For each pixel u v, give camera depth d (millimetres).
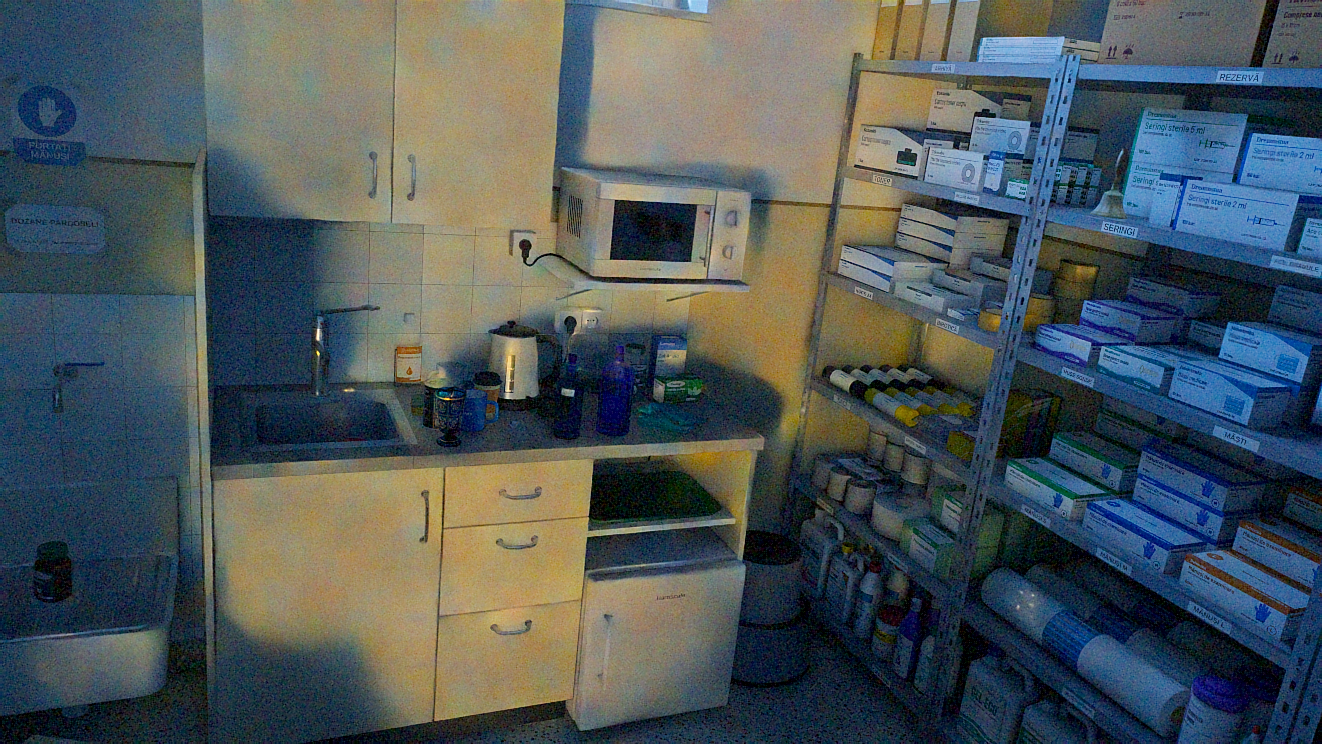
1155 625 2545
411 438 2480
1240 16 1990
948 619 2788
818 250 3367
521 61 2484
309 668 2468
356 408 2708
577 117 2898
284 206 2365
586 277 2698
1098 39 2879
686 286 2758
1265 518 2187
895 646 3077
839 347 3525
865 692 3191
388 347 2871
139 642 2395
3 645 2277
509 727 2830
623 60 2901
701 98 3034
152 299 2586
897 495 3226
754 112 3118
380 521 2426
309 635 2442
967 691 2768
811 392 3496
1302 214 1907
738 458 2886
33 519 2605
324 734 2539
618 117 2947
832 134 3254
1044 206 2432
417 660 2582
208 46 2205
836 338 3508
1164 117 2360
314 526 2363
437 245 2839
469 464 2442
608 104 2923
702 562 2849
